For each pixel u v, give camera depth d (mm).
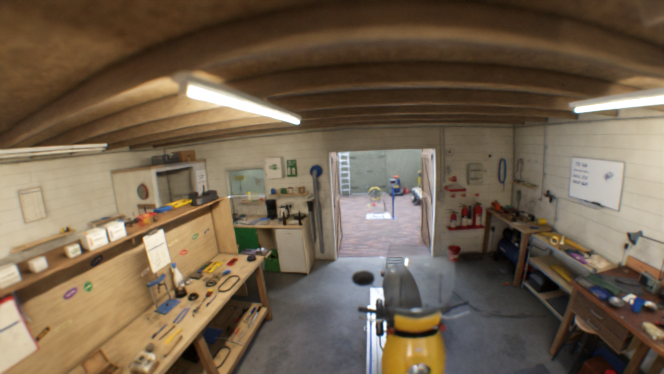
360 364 2008
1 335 402
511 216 3254
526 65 1057
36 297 679
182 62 684
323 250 4150
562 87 1078
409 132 3874
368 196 9806
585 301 1315
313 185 3956
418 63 1168
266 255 2668
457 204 3991
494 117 2821
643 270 1216
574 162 2254
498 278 3175
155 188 3055
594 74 961
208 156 4313
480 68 1132
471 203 3961
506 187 3840
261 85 1272
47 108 805
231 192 4496
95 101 752
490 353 1870
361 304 3013
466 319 2453
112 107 1258
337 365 2009
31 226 1676
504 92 1673
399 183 9674
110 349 1003
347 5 607
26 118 849
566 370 1365
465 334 2215
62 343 752
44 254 854
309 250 4060
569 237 2350
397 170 10017
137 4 419
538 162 3031
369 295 3209
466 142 3795
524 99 1659
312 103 1857
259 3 573
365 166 10095
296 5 612
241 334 2165
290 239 3787
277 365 1997
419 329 1146
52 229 1974
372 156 9972
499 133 3698
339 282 3605
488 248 4065
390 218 6731
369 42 645
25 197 1612
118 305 1242
